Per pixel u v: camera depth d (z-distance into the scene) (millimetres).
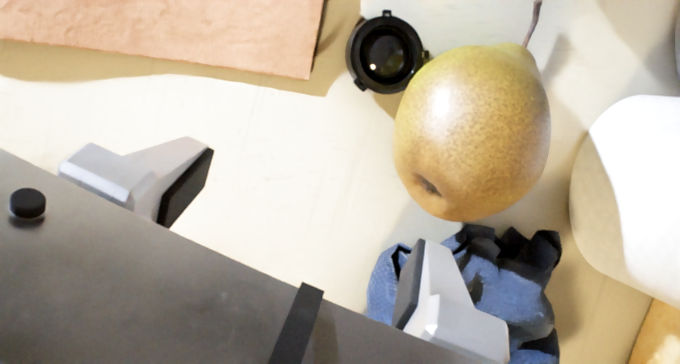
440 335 99
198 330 76
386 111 297
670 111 285
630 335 373
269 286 89
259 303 85
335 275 306
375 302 288
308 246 299
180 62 267
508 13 305
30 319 67
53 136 257
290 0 267
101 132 263
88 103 259
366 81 277
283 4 267
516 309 276
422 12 293
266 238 293
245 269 90
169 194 119
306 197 294
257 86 278
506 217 327
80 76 256
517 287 278
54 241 79
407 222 311
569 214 338
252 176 285
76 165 100
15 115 250
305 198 294
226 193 283
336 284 307
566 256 344
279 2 266
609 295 360
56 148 258
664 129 276
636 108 312
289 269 299
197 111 273
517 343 305
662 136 274
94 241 83
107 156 106
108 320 72
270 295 87
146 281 80
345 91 290
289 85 282
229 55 269
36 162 257
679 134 264
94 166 102
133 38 254
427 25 295
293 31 271
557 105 323
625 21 327
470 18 300
